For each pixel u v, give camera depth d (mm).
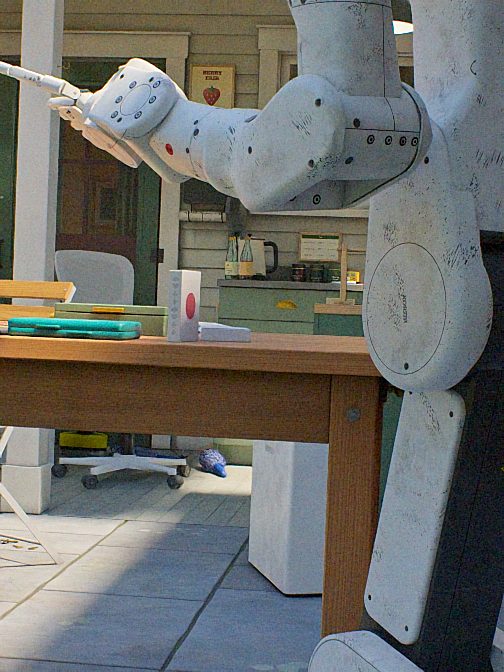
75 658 2690
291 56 6441
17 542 3907
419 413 1232
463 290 1105
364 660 1235
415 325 1153
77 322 1515
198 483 5330
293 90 1048
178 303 1556
